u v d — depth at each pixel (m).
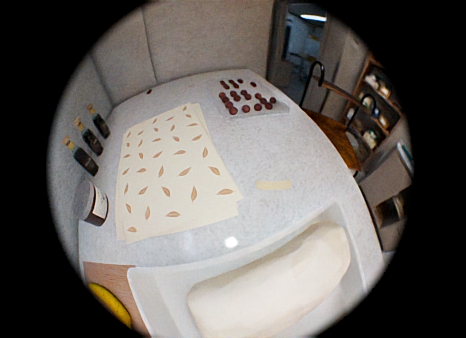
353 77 0.896
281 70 2.217
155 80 0.591
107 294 0.094
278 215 0.257
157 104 0.486
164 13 0.248
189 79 0.629
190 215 0.248
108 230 0.208
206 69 0.687
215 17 0.368
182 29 0.384
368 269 0.131
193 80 0.614
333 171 0.314
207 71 0.702
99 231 0.199
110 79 0.397
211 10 0.318
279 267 0.134
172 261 0.200
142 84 0.565
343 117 1.413
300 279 0.106
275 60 1.771
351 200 0.261
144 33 0.295
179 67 0.604
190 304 0.103
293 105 0.484
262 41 0.572
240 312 0.086
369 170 1.275
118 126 0.428
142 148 0.340
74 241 0.139
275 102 0.463
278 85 2.579
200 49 0.546
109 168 0.309
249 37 0.535
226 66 0.709
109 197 0.258
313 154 0.344
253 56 0.677
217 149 0.343
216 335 0.064
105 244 0.185
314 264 0.116
